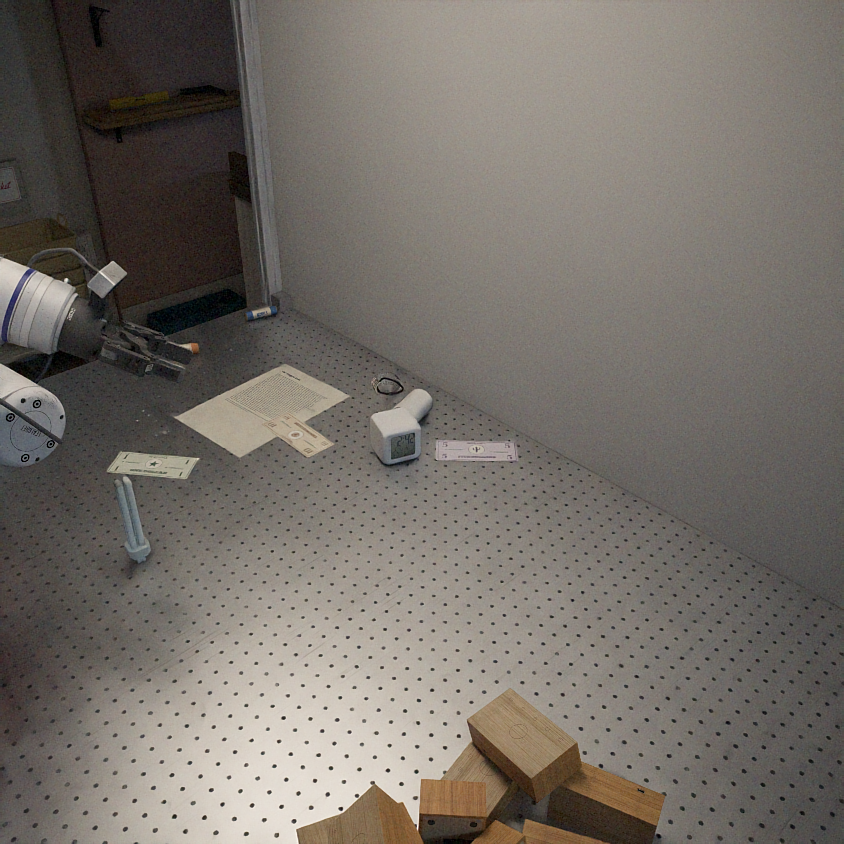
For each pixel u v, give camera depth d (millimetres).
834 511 1230
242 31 1788
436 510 1472
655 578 1335
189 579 1326
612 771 1049
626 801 941
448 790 894
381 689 1158
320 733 1093
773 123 1085
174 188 3434
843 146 1033
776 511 1303
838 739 1090
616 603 1289
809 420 1204
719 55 1103
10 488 1517
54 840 971
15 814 997
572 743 951
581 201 1354
